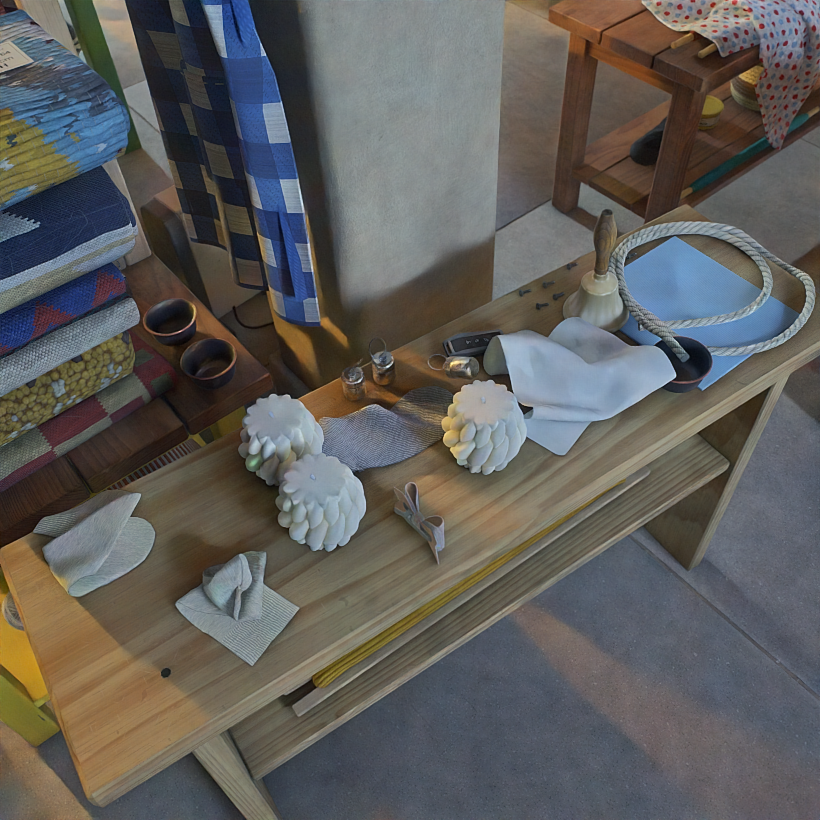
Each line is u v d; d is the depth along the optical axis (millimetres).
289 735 952
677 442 923
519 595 1053
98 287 848
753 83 2007
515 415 839
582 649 1335
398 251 1147
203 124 999
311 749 1252
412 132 1027
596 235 927
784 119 1791
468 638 1029
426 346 1011
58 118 730
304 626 782
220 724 732
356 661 985
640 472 1147
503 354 945
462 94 1045
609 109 2355
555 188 2032
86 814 1206
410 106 999
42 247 770
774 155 2179
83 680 757
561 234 2008
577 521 1101
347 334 1222
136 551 839
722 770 1208
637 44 1585
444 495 870
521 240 1999
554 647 1339
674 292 1050
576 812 1180
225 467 905
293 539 799
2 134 710
